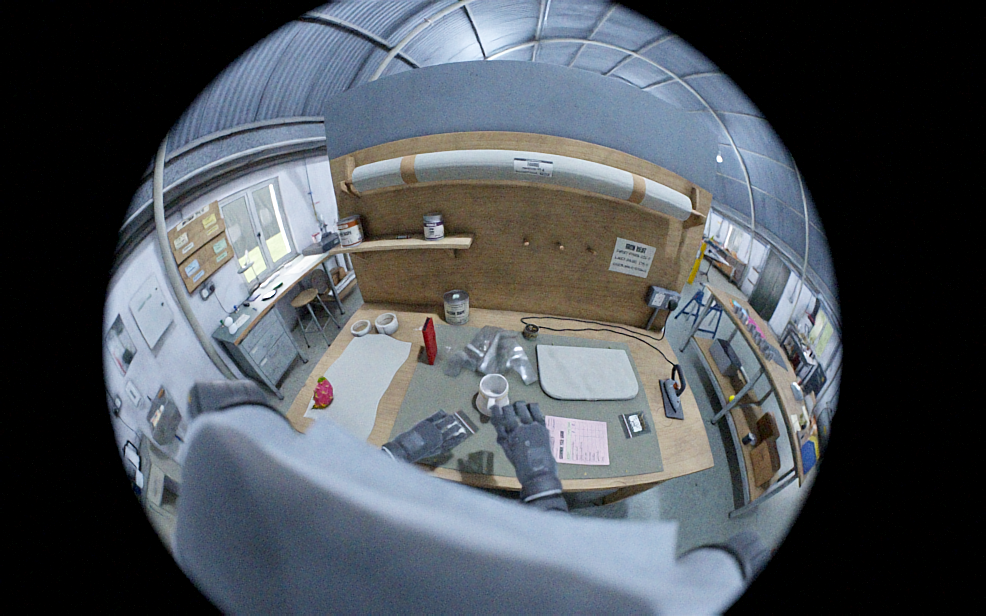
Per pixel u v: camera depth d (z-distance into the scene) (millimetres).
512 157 527
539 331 964
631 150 488
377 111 515
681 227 595
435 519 80
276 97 531
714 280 3766
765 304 1896
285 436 134
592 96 381
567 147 541
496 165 548
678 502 897
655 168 482
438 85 441
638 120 386
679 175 470
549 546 85
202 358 1064
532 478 301
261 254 1708
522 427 340
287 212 1859
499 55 1845
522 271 919
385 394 746
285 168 1538
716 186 3165
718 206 3620
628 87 291
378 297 1134
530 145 565
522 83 408
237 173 936
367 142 614
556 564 57
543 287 953
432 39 993
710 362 1490
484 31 1039
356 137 593
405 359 861
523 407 377
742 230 3005
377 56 903
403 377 800
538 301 1007
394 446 404
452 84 438
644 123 384
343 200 775
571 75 336
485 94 462
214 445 53
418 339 942
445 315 1013
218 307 1232
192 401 85
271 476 55
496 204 743
